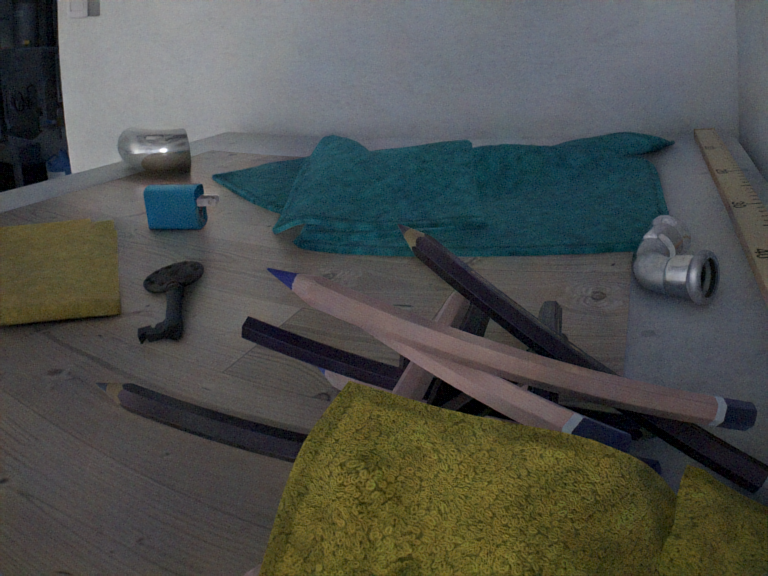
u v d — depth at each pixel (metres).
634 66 0.795
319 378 0.234
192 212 0.422
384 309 0.168
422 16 0.857
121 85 0.988
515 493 0.105
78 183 0.538
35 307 0.236
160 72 0.964
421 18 0.857
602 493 0.109
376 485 0.103
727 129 0.767
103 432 0.163
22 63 2.746
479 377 0.163
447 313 0.229
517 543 0.092
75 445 0.149
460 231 0.432
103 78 1.000
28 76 2.730
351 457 0.108
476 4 0.841
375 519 0.096
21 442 0.138
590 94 0.806
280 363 0.244
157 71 0.966
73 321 0.248
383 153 0.526
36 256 0.307
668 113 0.784
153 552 0.109
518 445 0.118
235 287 0.328
